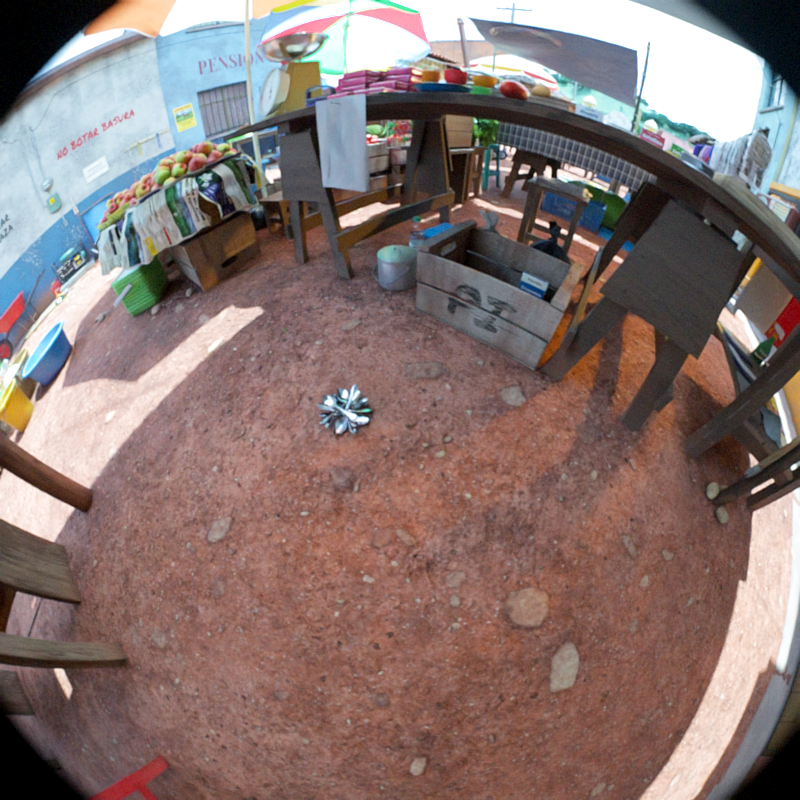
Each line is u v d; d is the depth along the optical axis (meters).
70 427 0.676
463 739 0.322
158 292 1.076
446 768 0.274
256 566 0.523
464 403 0.763
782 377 0.279
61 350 0.859
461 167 1.455
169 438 0.684
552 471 0.658
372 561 0.548
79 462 0.602
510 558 0.550
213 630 0.425
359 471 0.657
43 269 1.370
